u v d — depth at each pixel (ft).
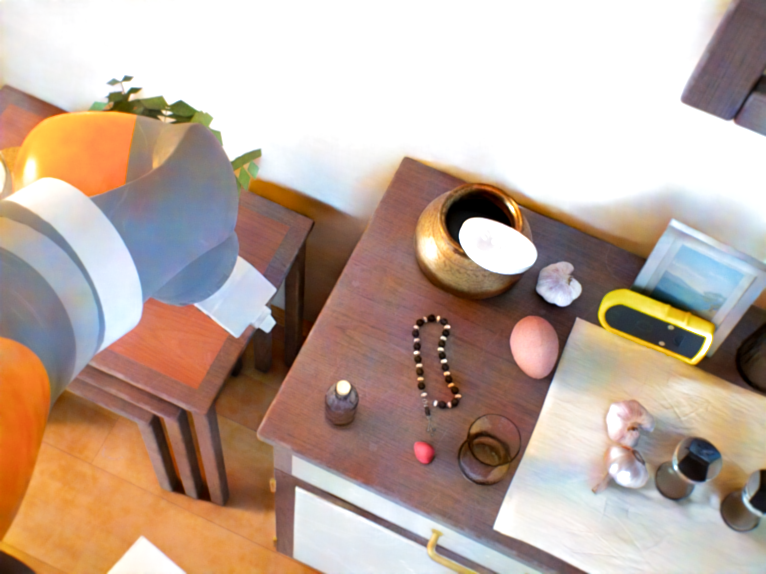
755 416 4.676
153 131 2.965
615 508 4.461
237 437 7.279
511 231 4.404
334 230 6.204
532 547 4.376
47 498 7.017
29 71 6.175
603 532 4.413
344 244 6.295
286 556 6.975
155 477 7.125
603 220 5.012
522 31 4.205
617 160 4.610
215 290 3.309
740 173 4.355
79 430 7.219
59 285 2.432
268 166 5.916
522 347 4.566
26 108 6.014
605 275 4.922
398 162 5.336
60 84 6.147
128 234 2.651
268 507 7.098
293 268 6.157
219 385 5.423
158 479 6.919
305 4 4.629
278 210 5.867
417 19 4.405
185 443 6.084
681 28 3.856
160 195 2.751
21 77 6.276
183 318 5.558
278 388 7.446
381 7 4.438
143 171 2.892
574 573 4.345
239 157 5.007
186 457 6.276
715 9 3.724
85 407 7.288
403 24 4.467
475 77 4.552
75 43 5.705
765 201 4.432
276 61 5.066
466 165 5.111
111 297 2.587
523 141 4.774
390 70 4.756
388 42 4.603
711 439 4.620
